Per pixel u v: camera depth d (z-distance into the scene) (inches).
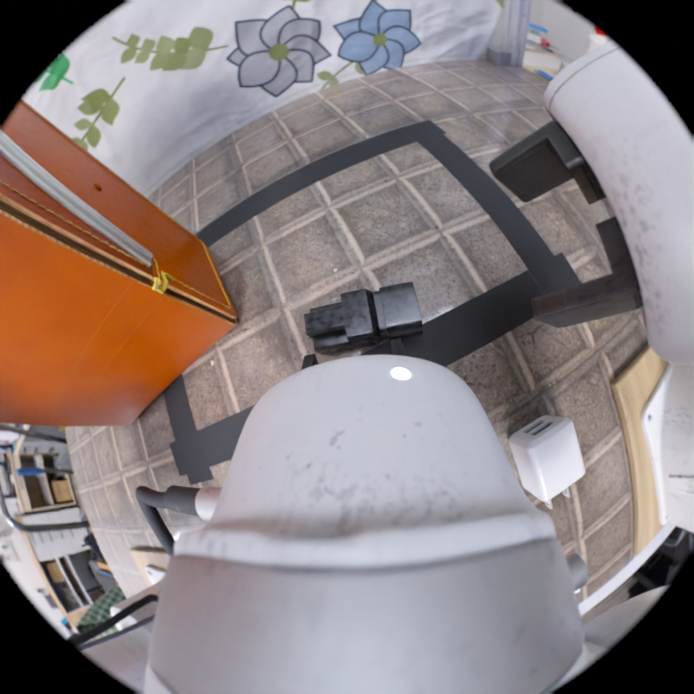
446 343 5.55
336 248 6.59
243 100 7.88
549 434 3.70
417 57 7.62
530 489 4.01
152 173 8.93
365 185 6.83
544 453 3.63
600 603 16.35
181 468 6.42
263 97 8.15
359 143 7.27
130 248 3.29
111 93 3.96
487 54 7.04
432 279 5.89
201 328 5.64
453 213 6.09
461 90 7.08
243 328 6.75
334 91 8.47
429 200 6.30
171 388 6.98
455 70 7.52
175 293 4.43
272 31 4.95
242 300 6.93
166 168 9.17
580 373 4.63
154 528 2.42
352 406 2.02
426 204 6.30
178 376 6.99
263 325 6.62
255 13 3.79
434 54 7.43
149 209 4.71
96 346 3.68
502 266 5.56
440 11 4.55
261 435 2.11
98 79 2.92
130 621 2.46
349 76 8.35
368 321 4.93
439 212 6.17
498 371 5.17
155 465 6.68
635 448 3.46
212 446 6.32
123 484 6.94
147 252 3.79
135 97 4.92
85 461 7.82
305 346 6.26
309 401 2.20
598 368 4.50
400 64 8.02
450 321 5.62
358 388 2.19
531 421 4.77
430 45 6.83
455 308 5.64
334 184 7.07
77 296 2.66
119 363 4.52
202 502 2.25
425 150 6.69
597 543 3.36
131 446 7.08
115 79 3.50
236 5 3.09
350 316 5.02
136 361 4.90
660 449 2.92
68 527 11.33
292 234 7.00
